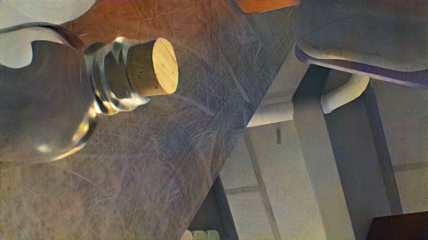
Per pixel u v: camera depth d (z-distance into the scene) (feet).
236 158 4.784
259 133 4.676
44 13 0.753
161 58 0.587
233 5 1.853
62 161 0.981
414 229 3.448
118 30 1.213
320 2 0.351
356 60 0.338
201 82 1.533
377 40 0.323
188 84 1.462
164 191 1.263
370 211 3.746
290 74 4.483
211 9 1.684
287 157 4.687
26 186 0.895
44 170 0.937
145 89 0.584
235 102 1.722
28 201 0.893
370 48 0.326
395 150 4.485
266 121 2.856
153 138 1.261
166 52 0.599
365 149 3.970
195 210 1.375
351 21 0.337
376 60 0.325
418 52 0.304
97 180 1.057
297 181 4.731
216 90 1.612
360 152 3.798
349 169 3.418
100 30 1.153
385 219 3.696
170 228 1.258
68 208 0.973
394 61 0.316
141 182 1.187
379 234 3.487
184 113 1.414
